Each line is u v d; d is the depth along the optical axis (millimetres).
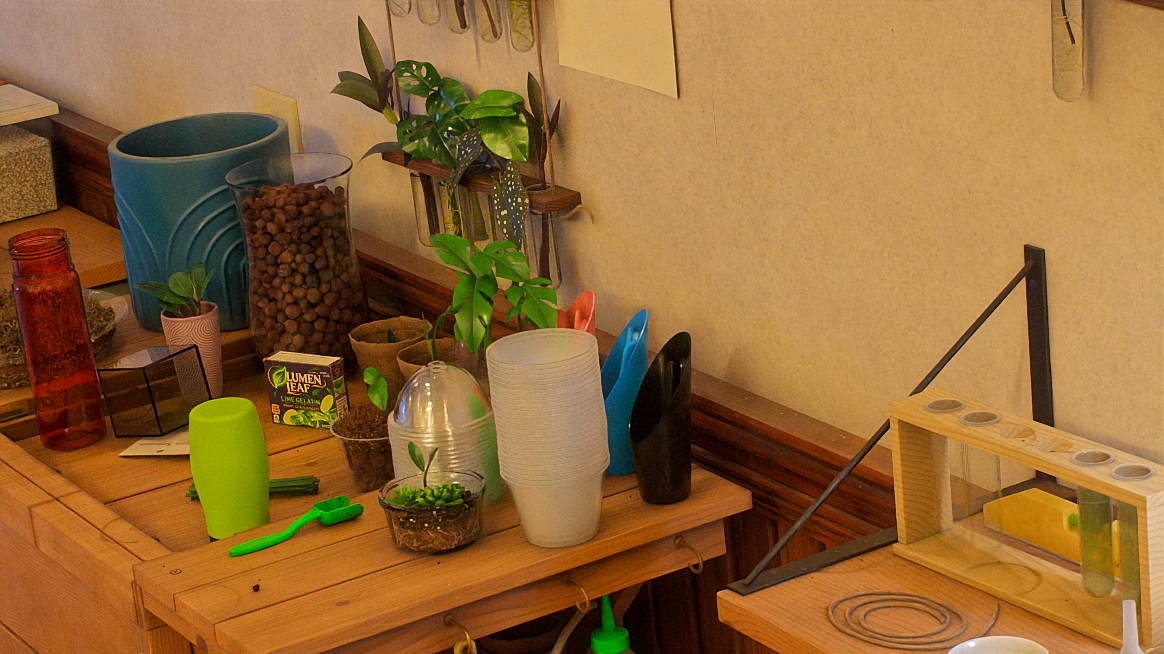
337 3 3251
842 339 2545
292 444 2976
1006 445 2092
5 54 4254
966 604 2132
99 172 3981
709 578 2824
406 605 2461
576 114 2850
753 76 2562
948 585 2167
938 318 2413
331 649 2454
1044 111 2227
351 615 2451
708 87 2630
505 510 2641
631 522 2586
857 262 2495
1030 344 2308
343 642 2435
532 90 2880
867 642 2086
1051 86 2212
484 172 3001
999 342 2349
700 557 2597
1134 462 2037
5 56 4256
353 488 2839
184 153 3351
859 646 2081
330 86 3321
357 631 2440
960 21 2289
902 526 2224
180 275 3129
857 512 2555
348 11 3232
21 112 3959
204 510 2709
